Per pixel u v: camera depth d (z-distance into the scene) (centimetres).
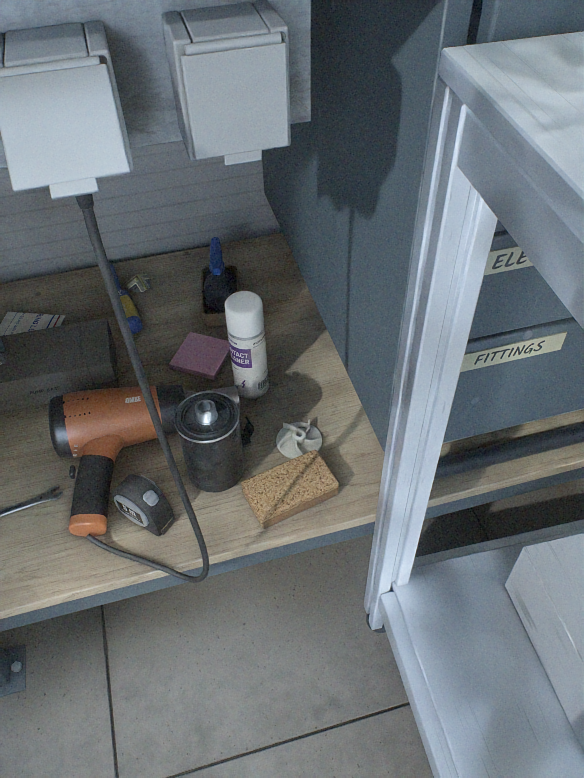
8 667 91.4
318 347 104.1
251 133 40.3
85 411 85.3
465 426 72.7
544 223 31.5
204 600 98.5
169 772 83.4
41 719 87.9
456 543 103.8
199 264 118.9
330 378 99.6
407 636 80.4
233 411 80.2
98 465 83.9
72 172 34.2
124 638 94.9
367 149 59.6
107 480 83.7
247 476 88.1
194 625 96.0
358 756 84.2
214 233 125.2
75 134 34.5
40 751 85.4
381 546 77.1
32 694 90.1
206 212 121.5
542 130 31.6
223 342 103.8
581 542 75.9
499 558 85.8
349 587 99.3
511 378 68.4
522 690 74.9
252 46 36.6
